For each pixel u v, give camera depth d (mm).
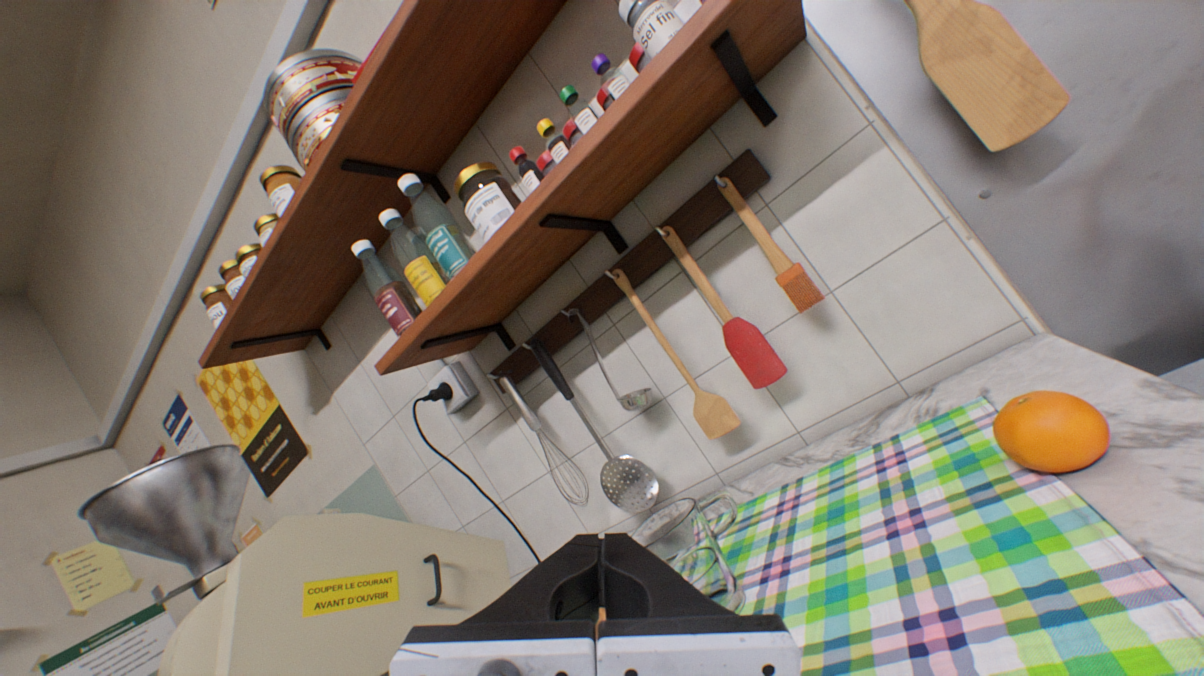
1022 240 540
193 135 1197
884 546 367
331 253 900
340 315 1083
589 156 522
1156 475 274
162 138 1259
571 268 799
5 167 1484
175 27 1138
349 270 986
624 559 152
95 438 1789
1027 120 475
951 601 282
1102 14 477
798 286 603
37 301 1872
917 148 564
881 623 299
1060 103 462
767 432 713
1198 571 215
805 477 580
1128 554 241
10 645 1428
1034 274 542
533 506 948
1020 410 326
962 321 580
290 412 1265
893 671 263
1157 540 239
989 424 431
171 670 621
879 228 597
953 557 312
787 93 610
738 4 437
